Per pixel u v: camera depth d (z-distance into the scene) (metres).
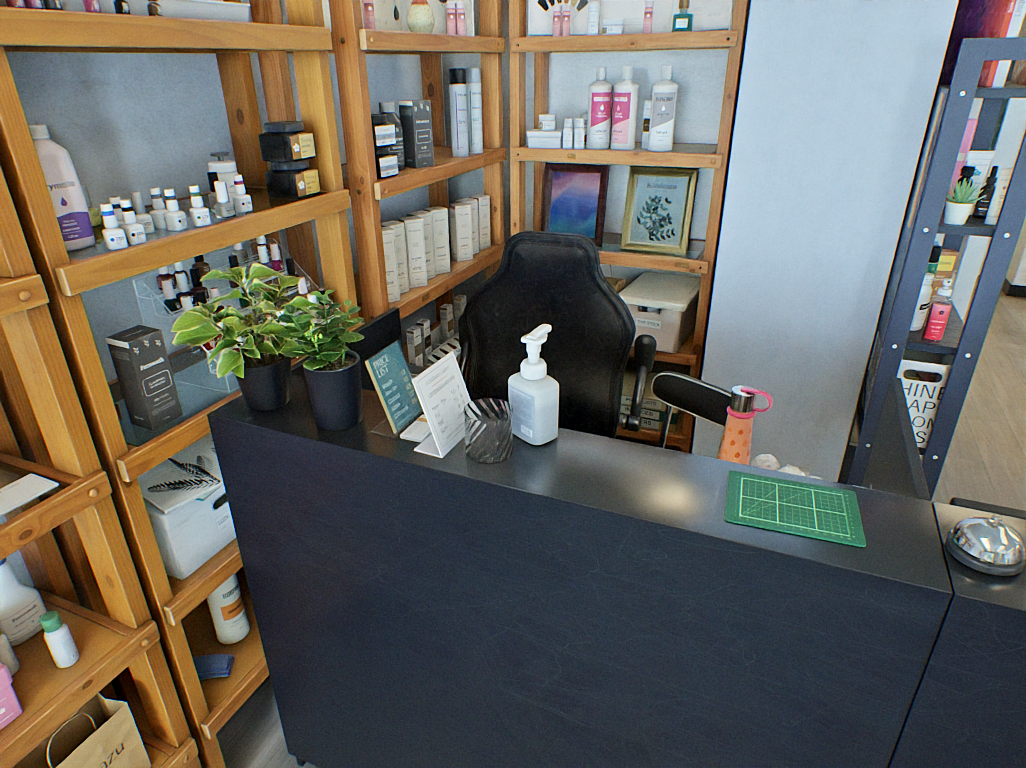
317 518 1.238
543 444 1.127
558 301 2.096
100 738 1.282
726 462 1.067
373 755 1.510
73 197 1.111
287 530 1.291
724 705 1.020
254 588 1.424
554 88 2.620
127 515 1.241
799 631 0.910
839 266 1.991
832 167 1.893
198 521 1.429
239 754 1.751
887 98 1.775
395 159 1.819
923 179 1.704
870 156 1.845
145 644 1.292
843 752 0.964
